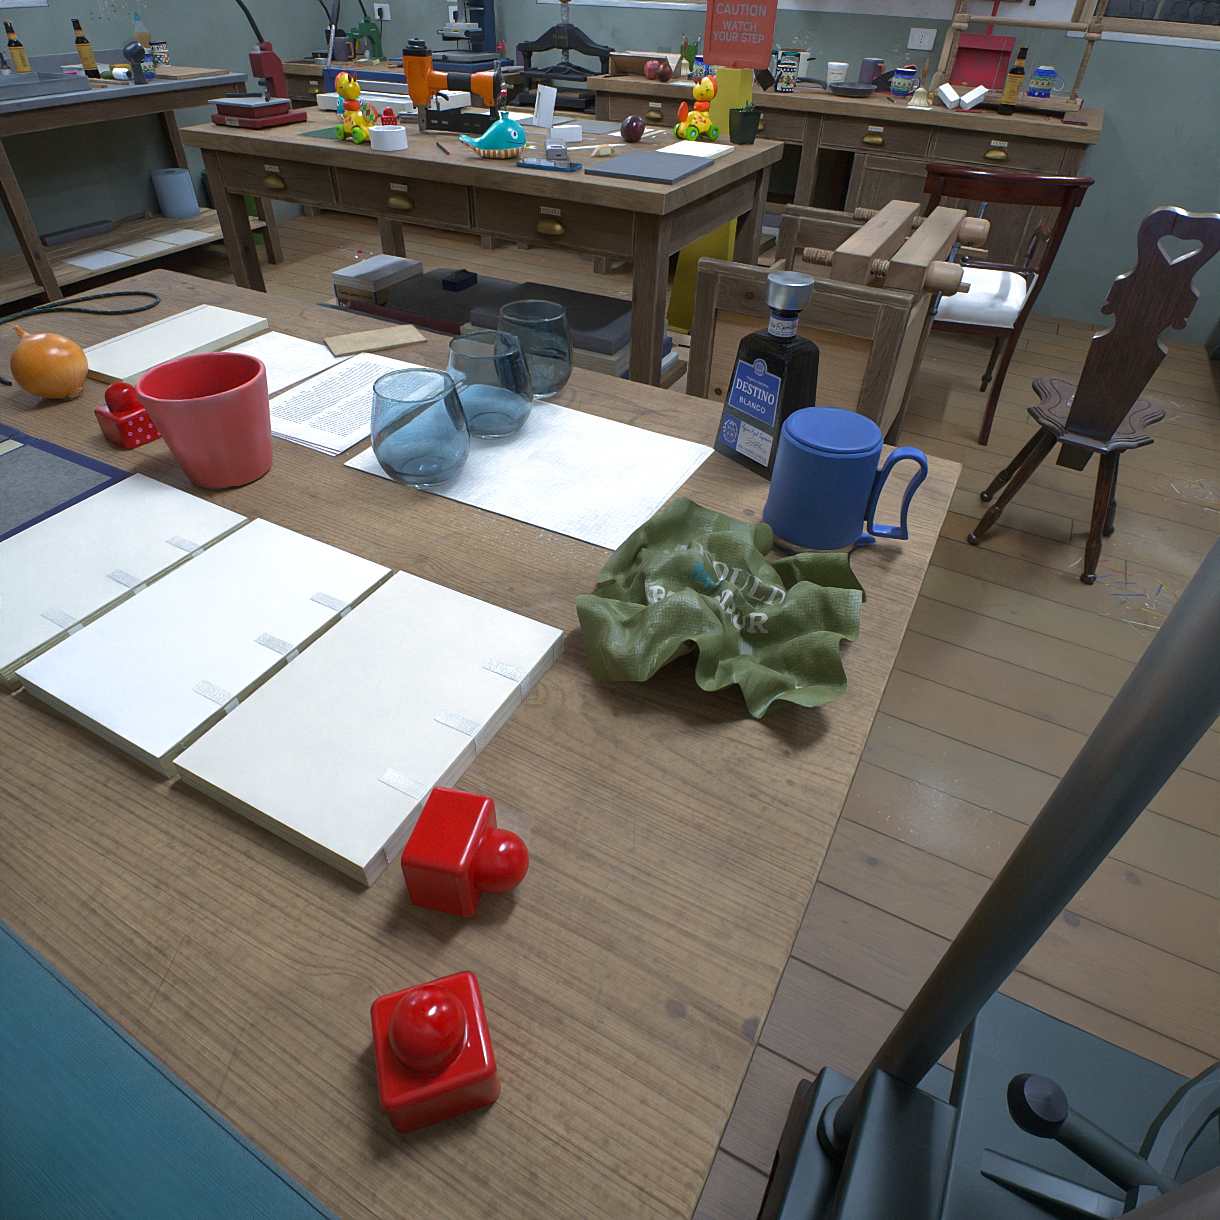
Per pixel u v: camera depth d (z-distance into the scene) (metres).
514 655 0.520
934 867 1.428
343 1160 0.313
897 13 3.433
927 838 1.477
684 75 3.690
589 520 0.680
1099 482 2.006
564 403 0.862
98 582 0.568
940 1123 0.630
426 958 0.380
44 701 0.500
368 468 0.739
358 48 4.675
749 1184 1.042
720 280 1.912
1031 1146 0.622
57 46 3.441
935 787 1.570
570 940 0.390
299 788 0.432
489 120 2.303
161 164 4.046
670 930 0.395
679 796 0.459
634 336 2.071
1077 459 1.984
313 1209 0.258
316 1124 0.323
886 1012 1.224
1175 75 3.105
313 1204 0.261
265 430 0.704
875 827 1.493
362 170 2.182
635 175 1.866
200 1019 0.354
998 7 3.254
